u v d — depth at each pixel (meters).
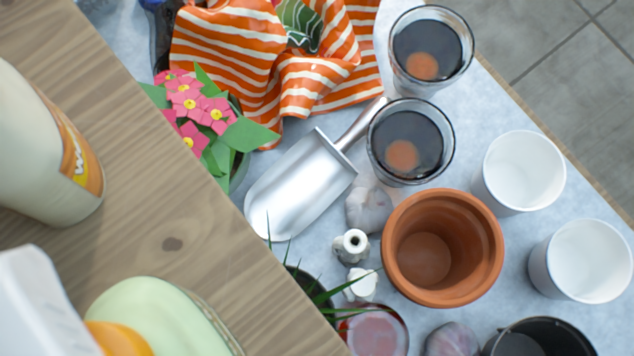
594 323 0.659
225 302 0.359
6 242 0.364
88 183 0.336
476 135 0.701
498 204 0.611
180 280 0.361
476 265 0.601
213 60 0.638
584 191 0.690
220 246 0.366
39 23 0.394
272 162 0.688
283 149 0.692
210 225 0.369
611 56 1.665
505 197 0.675
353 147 0.694
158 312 0.246
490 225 0.577
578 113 1.628
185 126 0.526
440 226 0.645
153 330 0.227
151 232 0.367
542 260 0.604
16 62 0.388
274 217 0.672
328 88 0.659
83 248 0.364
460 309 0.659
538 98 1.634
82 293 0.358
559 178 0.610
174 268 0.363
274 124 0.685
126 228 0.367
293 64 0.634
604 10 1.696
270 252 0.367
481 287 0.564
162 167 0.376
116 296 0.260
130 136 0.379
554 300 0.663
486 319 0.657
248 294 0.361
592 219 0.595
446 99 0.709
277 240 0.661
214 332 0.279
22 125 0.275
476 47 1.660
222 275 0.363
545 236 0.678
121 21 0.720
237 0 0.589
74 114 0.381
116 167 0.375
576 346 0.588
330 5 0.641
